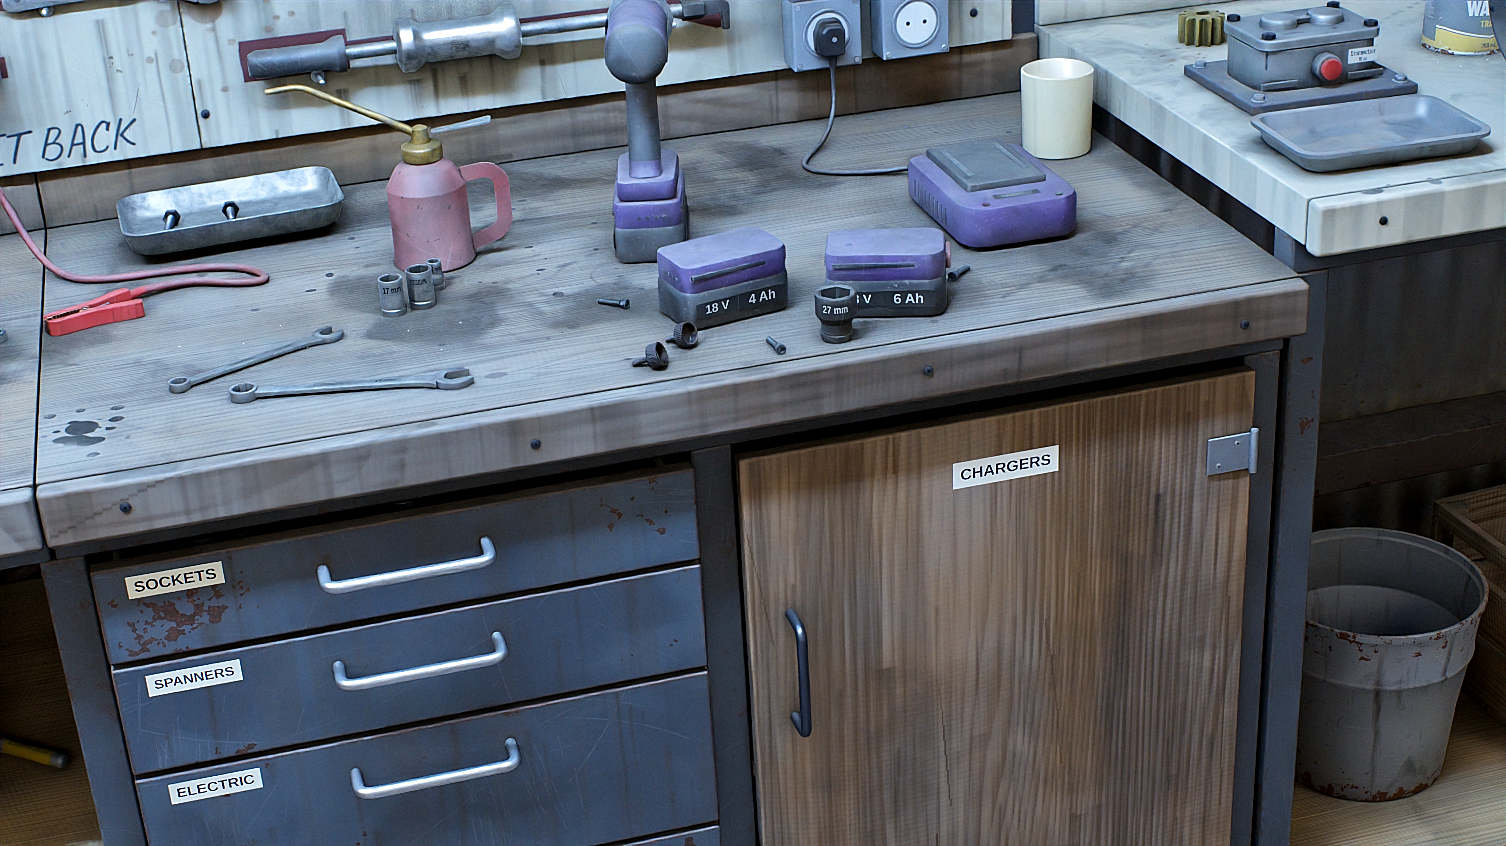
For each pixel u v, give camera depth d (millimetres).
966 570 2164
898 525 2121
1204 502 2209
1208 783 2365
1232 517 2226
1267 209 2179
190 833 2050
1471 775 2692
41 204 2563
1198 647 2284
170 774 2021
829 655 2162
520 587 2037
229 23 2405
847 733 2207
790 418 2015
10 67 2360
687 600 2092
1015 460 2126
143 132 2429
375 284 2243
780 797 2217
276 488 1906
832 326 2033
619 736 2135
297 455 1899
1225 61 2470
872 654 2175
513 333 2106
